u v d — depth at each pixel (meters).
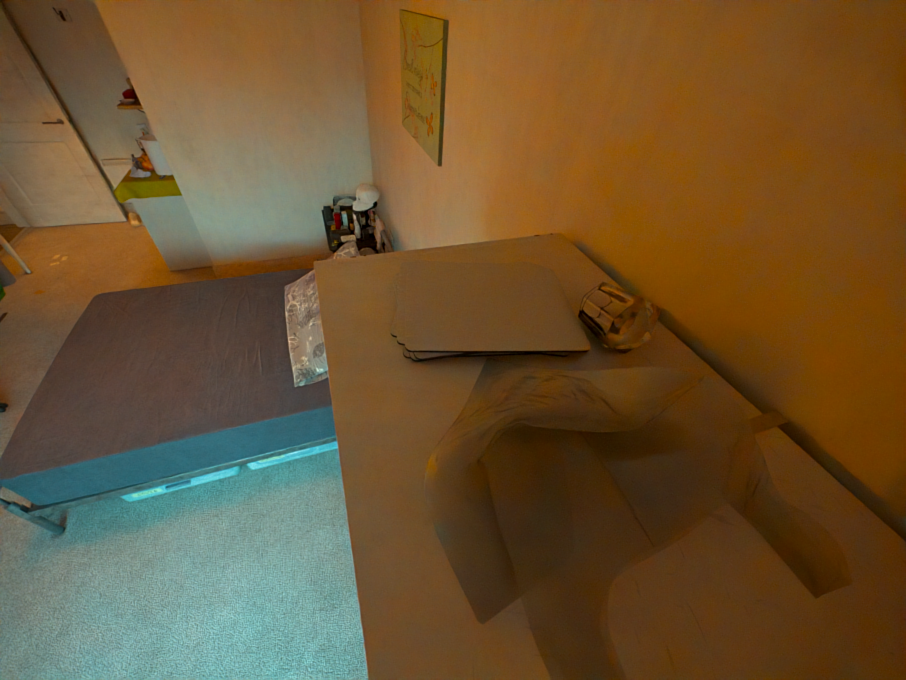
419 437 0.396
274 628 1.629
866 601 0.309
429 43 1.323
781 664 0.275
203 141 2.728
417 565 0.308
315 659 1.563
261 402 1.875
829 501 0.372
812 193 0.392
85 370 1.952
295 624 1.644
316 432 1.987
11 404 2.360
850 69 0.348
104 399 1.830
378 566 0.305
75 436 1.677
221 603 1.682
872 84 0.337
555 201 0.819
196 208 3.015
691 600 0.302
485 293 0.555
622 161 0.623
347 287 0.584
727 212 0.477
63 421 1.728
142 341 2.129
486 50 0.986
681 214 0.538
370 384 0.444
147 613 1.639
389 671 0.259
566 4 0.680
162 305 2.367
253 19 2.379
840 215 0.374
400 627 0.277
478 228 1.253
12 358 2.630
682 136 0.516
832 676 0.272
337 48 2.614
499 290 0.563
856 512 0.365
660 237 0.579
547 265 0.671
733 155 0.458
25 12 3.043
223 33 2.379
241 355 2.099
